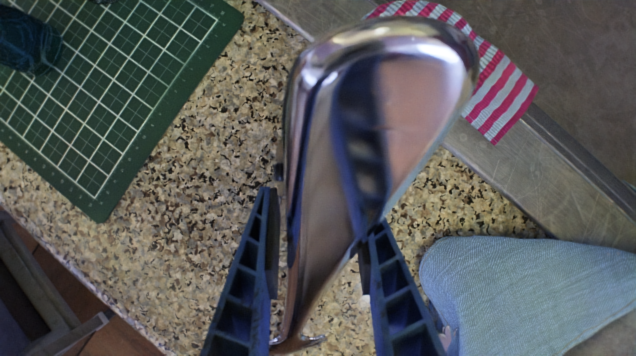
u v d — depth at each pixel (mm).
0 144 437
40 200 436
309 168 82
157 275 433
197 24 427
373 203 95
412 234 427
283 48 429
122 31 429
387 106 71
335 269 122
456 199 426
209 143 431
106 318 1276
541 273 378
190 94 428
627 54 604
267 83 429
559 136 407
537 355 377
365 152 80
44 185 436
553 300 377
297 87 67
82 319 1351
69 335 1090
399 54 62
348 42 61
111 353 1349
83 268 435
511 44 609
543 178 407
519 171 408
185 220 432
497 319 366
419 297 105
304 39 428
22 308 1083
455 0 610
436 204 426
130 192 433
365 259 117
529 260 381
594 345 405
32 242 1353
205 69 427
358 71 64
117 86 429
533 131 402
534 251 386
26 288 1131
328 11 411
